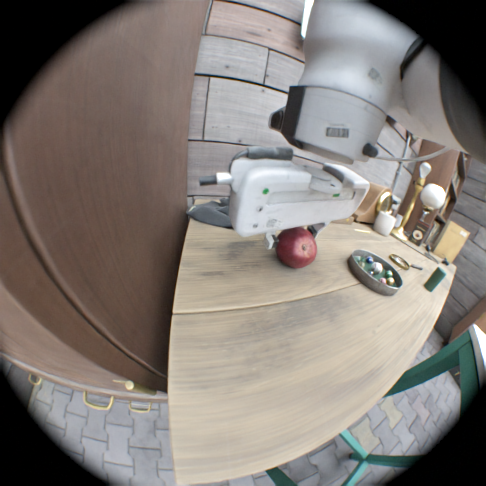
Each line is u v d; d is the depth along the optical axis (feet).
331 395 0.269
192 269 0.657
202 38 0.622
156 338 0.479
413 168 2.071
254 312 0.512
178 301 0.500
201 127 1.216
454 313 2.060
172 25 0.188
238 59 0.842
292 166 0.419
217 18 0.485
